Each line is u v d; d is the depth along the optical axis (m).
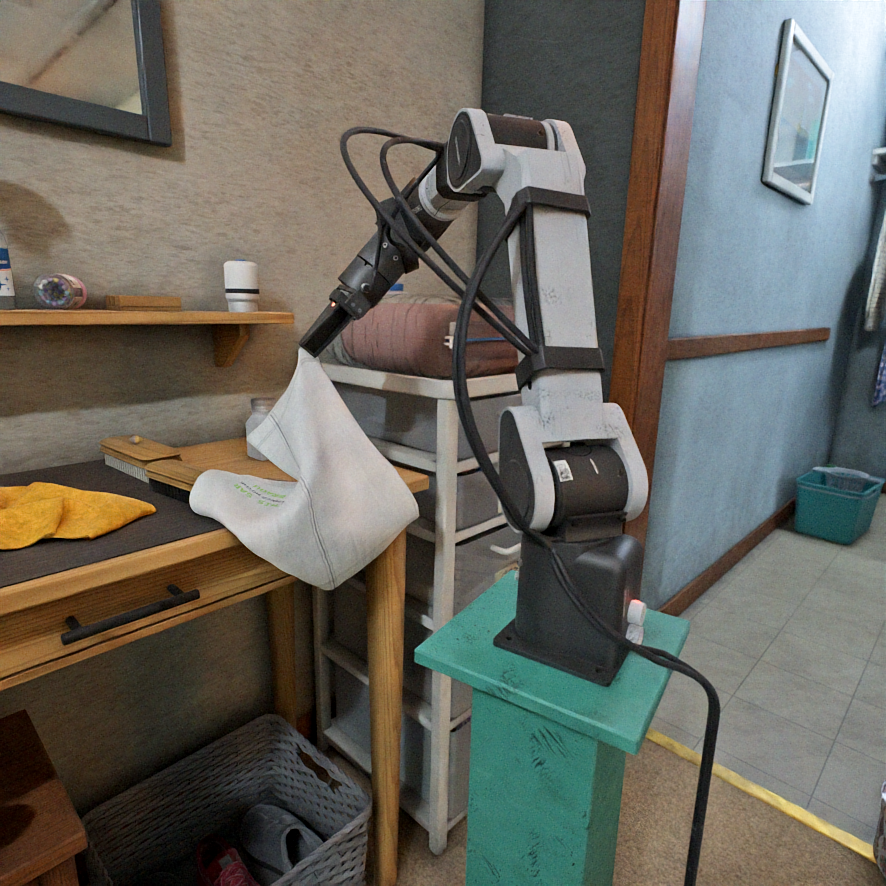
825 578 2.259
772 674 1.655
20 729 0.784
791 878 1.066
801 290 2.382
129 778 1.060
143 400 0.961
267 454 0.737
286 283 1.110
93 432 0.916
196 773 1.066
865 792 1.259
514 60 1.318
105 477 0.817
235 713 1.200
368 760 1.241
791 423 2.663
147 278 0.933
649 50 1.100
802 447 2.915
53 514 0.613
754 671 1.667
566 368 0.408
